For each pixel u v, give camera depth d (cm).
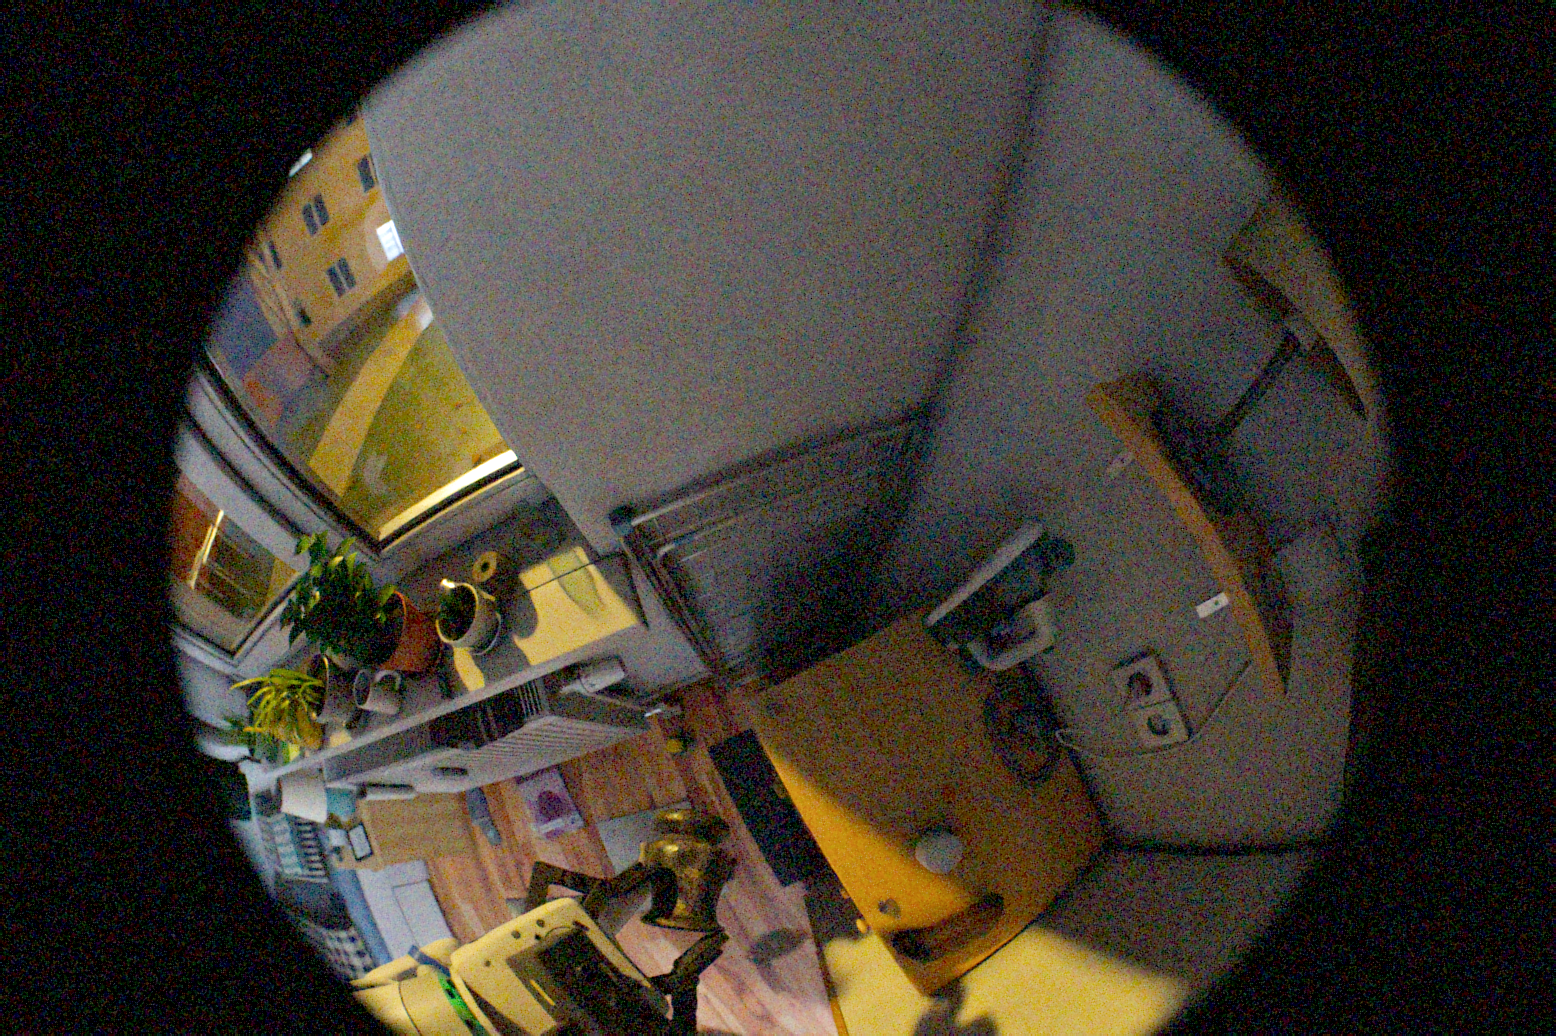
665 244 20.0
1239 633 17.4
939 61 9.3
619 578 45.6
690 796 104.7
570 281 18.9
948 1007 20.9
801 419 44.0
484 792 92.8
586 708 65.8
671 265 21.8
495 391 22.1
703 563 61.9
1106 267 19.4
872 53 9.1
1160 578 27.0
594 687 56.1
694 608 75.4
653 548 51.5
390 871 46.6
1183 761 23.9
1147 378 21.2
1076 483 35.1
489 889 71.2
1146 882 20.6
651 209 17.2
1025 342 33.4
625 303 22.7
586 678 55.5
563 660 40.8
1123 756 33.8
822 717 48.3
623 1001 6.2
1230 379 13.2
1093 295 22.5
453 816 79.0
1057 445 35.8
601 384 27.6
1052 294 26.8
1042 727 44.3
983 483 50.4
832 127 15.2
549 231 14.9
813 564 86.2
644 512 42.1
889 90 12.4
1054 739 45.1
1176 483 14.7
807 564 84.4
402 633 29.5
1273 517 12.5
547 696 52.2
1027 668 53.3
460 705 36.6
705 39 6.7
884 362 41.3
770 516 55.1
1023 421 39.1
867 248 26.6
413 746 41.9
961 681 51.0
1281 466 10.6
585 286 19.8
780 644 133.0
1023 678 51.0
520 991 5.5
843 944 50.1
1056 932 24.7
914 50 8.6
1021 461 42.1
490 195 10.4
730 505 52.1
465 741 44.4
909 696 49.9
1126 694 33.0
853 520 76.3
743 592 80.5
